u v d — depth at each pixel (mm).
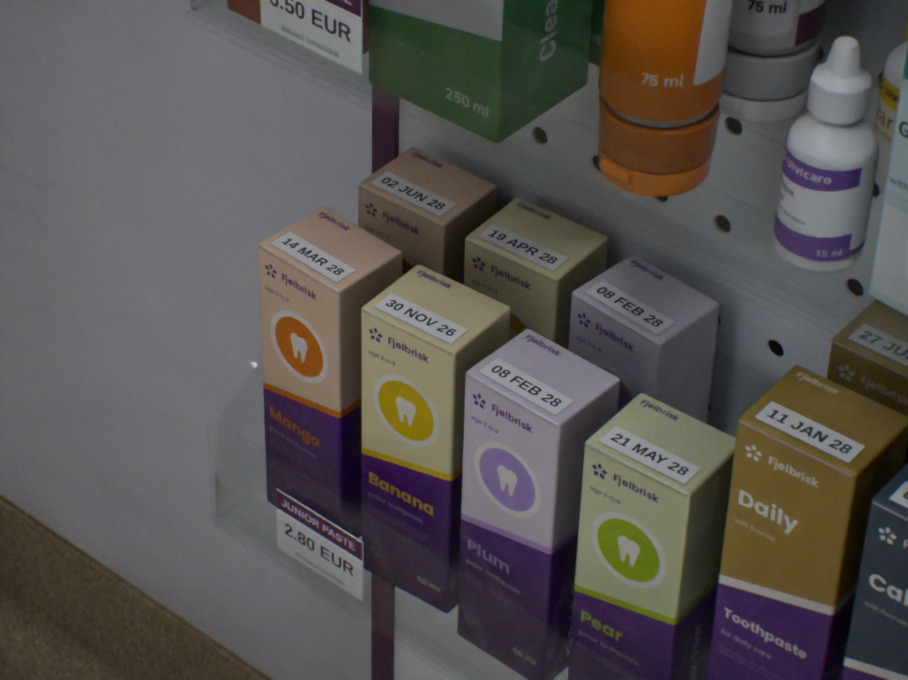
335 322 874
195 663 1416
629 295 865
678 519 791
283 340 903
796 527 763
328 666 1325
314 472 929
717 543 820
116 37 1182
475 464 850
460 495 885
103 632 1475
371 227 924
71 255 1304
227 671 1395
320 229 893
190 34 1141
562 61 763
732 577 794
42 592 1504
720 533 819
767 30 743
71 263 1308
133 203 1240
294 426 924
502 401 823
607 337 863
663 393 862
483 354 855
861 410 760
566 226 898
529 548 851
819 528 757
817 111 677
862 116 678
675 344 852
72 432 1393
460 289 866
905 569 733
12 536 1496
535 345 842
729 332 888
